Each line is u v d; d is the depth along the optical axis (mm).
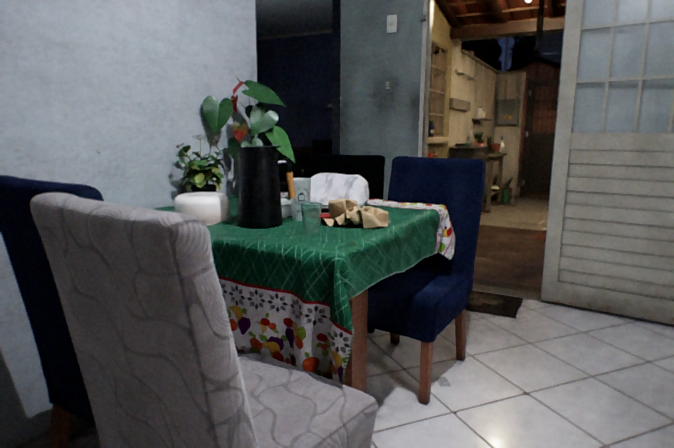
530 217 6394
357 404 1153
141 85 1884
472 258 2186
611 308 2938
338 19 3574
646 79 2668
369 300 2011
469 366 2304
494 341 2582
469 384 2139
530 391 2084
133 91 1855
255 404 1137
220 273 1408
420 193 2316
